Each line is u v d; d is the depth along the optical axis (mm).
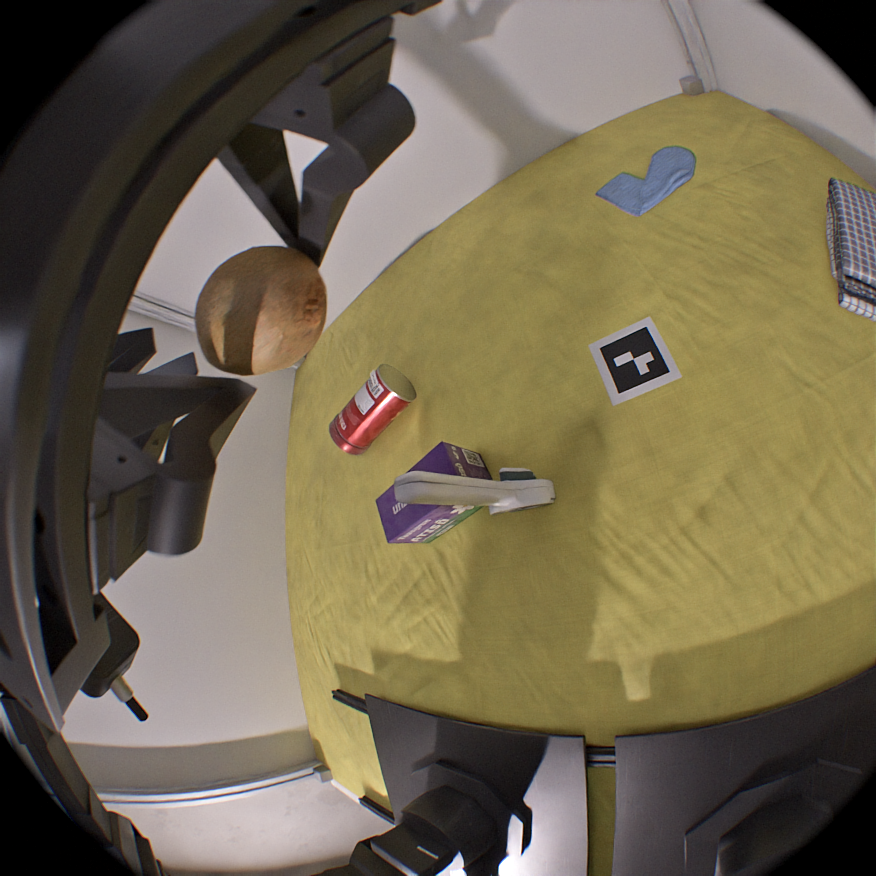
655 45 177
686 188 275
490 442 410
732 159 218
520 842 175
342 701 458
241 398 90
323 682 539
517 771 235
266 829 325
